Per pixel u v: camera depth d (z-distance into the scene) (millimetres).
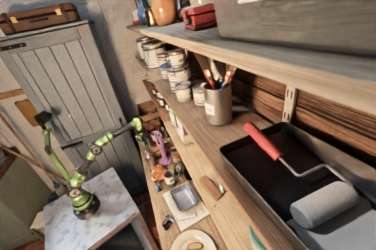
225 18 449
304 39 205
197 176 818
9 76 1799
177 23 804
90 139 1810
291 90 447
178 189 1240
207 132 577
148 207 2206
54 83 1501
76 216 1221
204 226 1039
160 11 793
